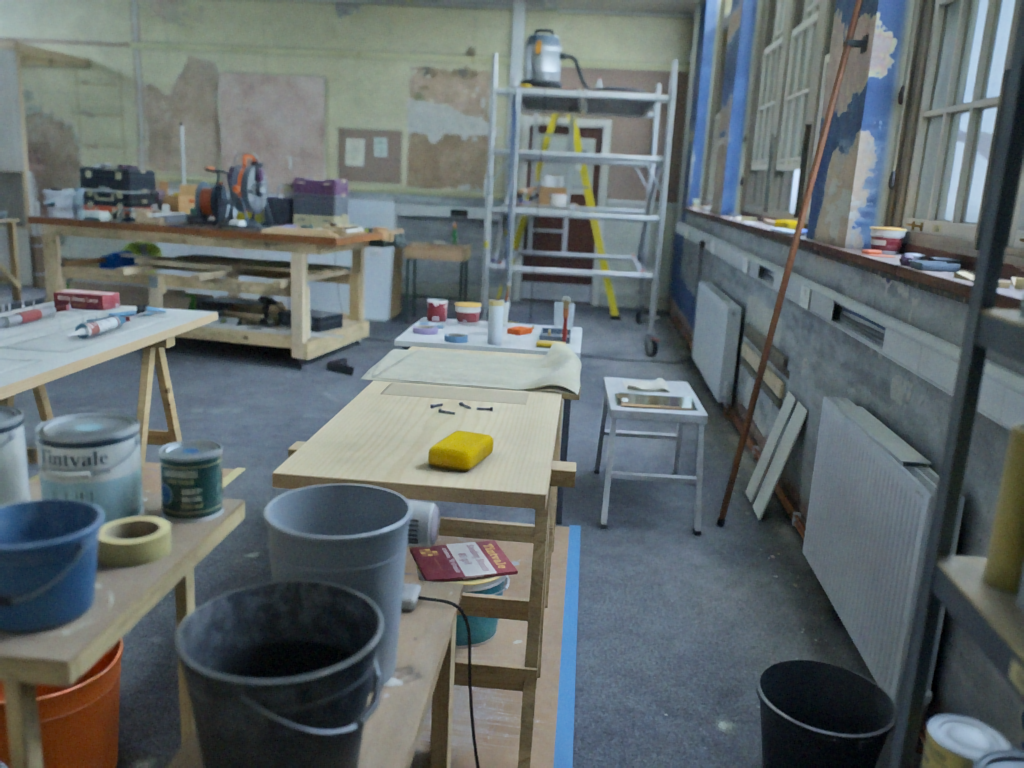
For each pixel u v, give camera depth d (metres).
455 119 9.811
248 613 1.313
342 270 6.732
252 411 5.079
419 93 9.782
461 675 2.103
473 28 9.575
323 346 6.366
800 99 5.386
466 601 2.436
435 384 2.757
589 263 10.075
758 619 2.929
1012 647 1.066
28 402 5.024
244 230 6.065
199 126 10.084
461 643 2.644
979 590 1.211
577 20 9.462
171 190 8.455
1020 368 1.936
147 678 2.416
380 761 1.295
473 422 2.359
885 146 3.227
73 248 10.550
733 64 6.429
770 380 4.340
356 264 6.996
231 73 9.843
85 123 10.194
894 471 2.346
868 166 3.248
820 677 2.184
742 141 6.392
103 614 1.183
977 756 1.256
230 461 4.208
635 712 2.377
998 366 2.006
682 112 9.569
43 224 6.414
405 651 1.596
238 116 9.944
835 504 2.847
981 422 2.104
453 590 1.840
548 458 2.087
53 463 1.417
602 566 3.271
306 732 1.122
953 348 2.228
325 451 2.053
